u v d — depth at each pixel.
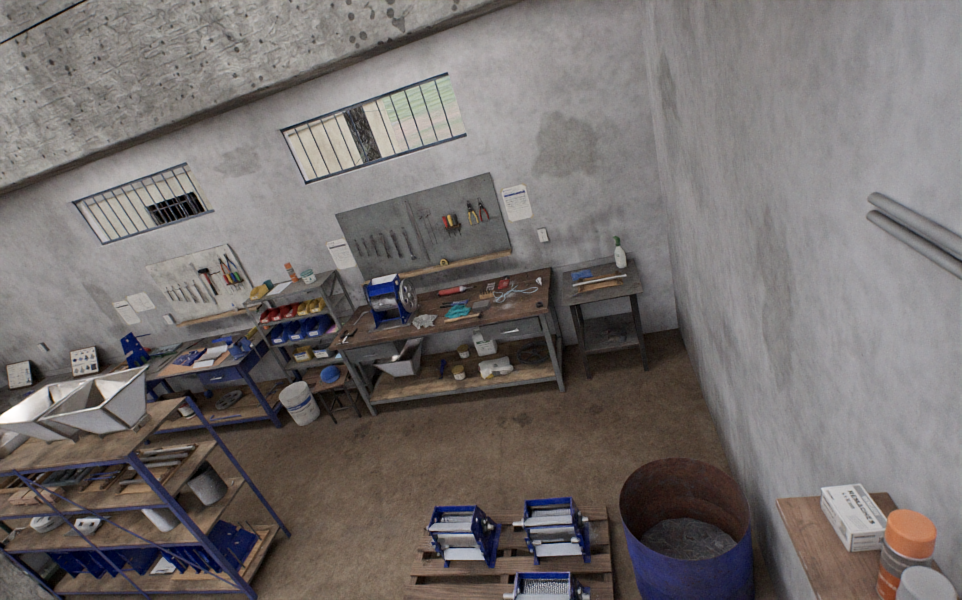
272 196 4.420
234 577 3.112
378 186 4.200
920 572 0.723
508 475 3.518
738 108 1.556
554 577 2.282
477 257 4.329
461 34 3.496
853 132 0.911
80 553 3.597
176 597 3.468
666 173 3.377
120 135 1.066
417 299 4.574
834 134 0.982
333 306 4.576
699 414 3.473
